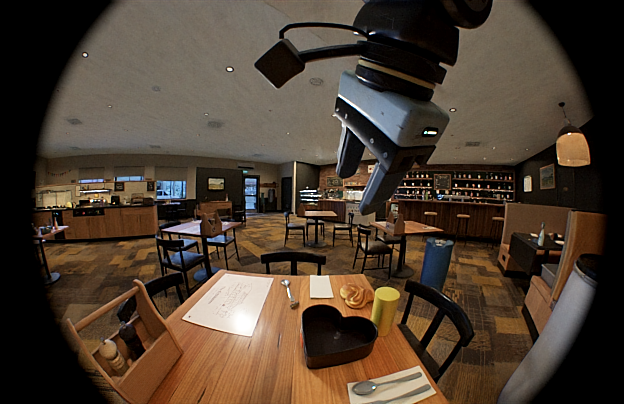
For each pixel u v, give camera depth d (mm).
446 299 528
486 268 1791
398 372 252
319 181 10493
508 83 737
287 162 9344
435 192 5923
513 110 1090
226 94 2293
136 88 1181
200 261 1493
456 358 608
